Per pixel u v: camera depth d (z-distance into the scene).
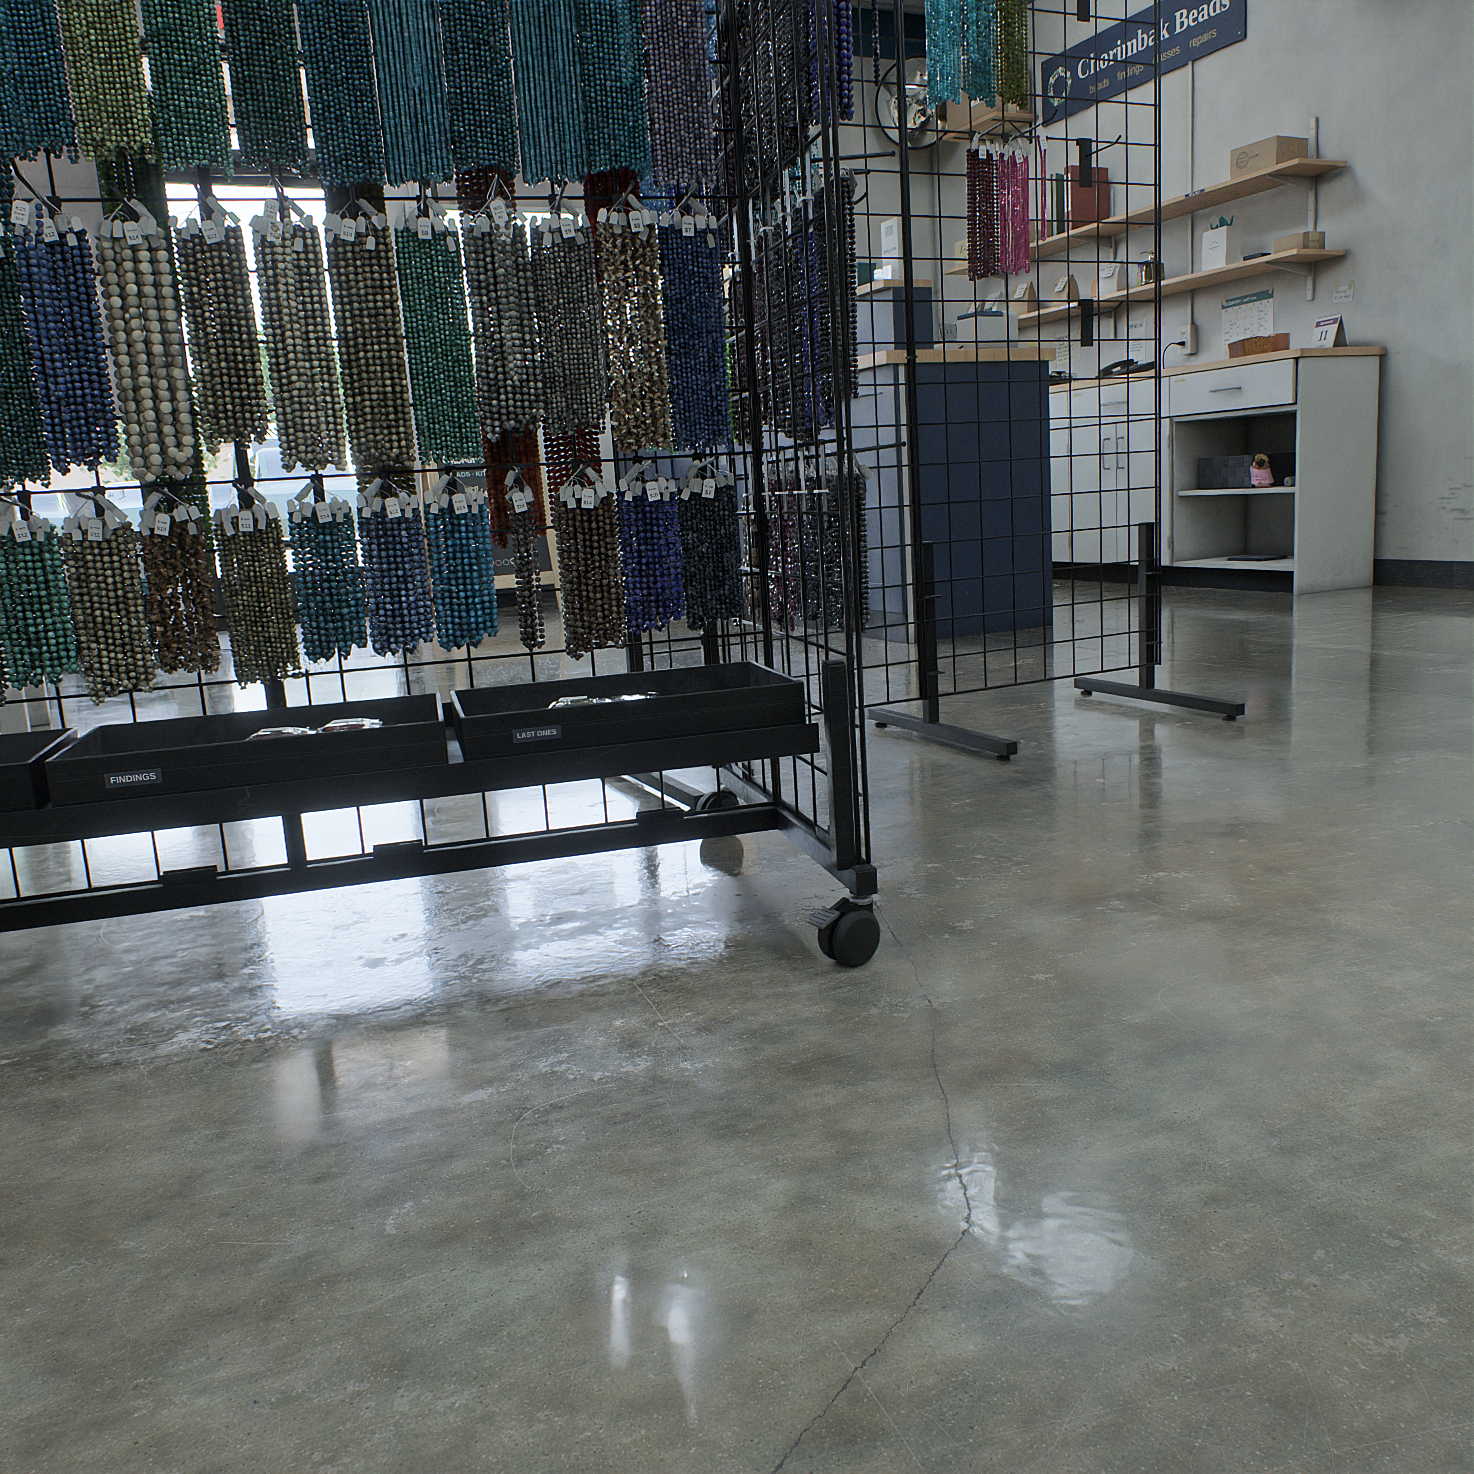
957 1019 1.248
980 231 2.393
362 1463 0.715
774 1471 0.690
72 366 1.348
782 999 1.323
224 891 1.508
